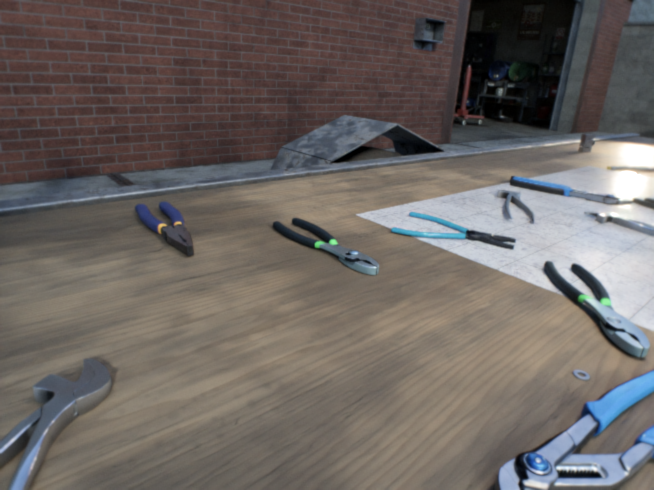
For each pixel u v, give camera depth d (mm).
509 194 859
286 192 830
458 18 4875
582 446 276
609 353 386
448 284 499
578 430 279
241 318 407
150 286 454
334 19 3837
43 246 533
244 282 475
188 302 428
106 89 2871
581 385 342
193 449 264
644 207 886
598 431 287
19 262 487
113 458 254
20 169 2698
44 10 2525
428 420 299
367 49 4179
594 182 1093
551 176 1130
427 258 568
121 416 285
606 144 1899
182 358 346
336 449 271
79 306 409
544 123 9164
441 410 308
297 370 341
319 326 402
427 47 4695
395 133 1315
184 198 756
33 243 539
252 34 3400
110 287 447
